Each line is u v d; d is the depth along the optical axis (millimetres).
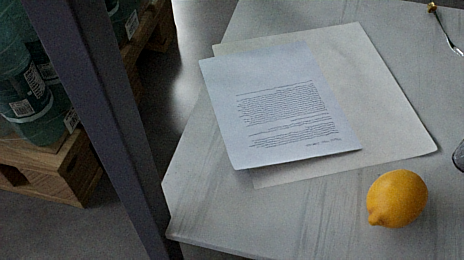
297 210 609
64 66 319
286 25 832
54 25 285
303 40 807
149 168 471
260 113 707
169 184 632
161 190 531
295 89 737
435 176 641
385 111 710
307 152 660
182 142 675
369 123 696
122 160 421
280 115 704
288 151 663
